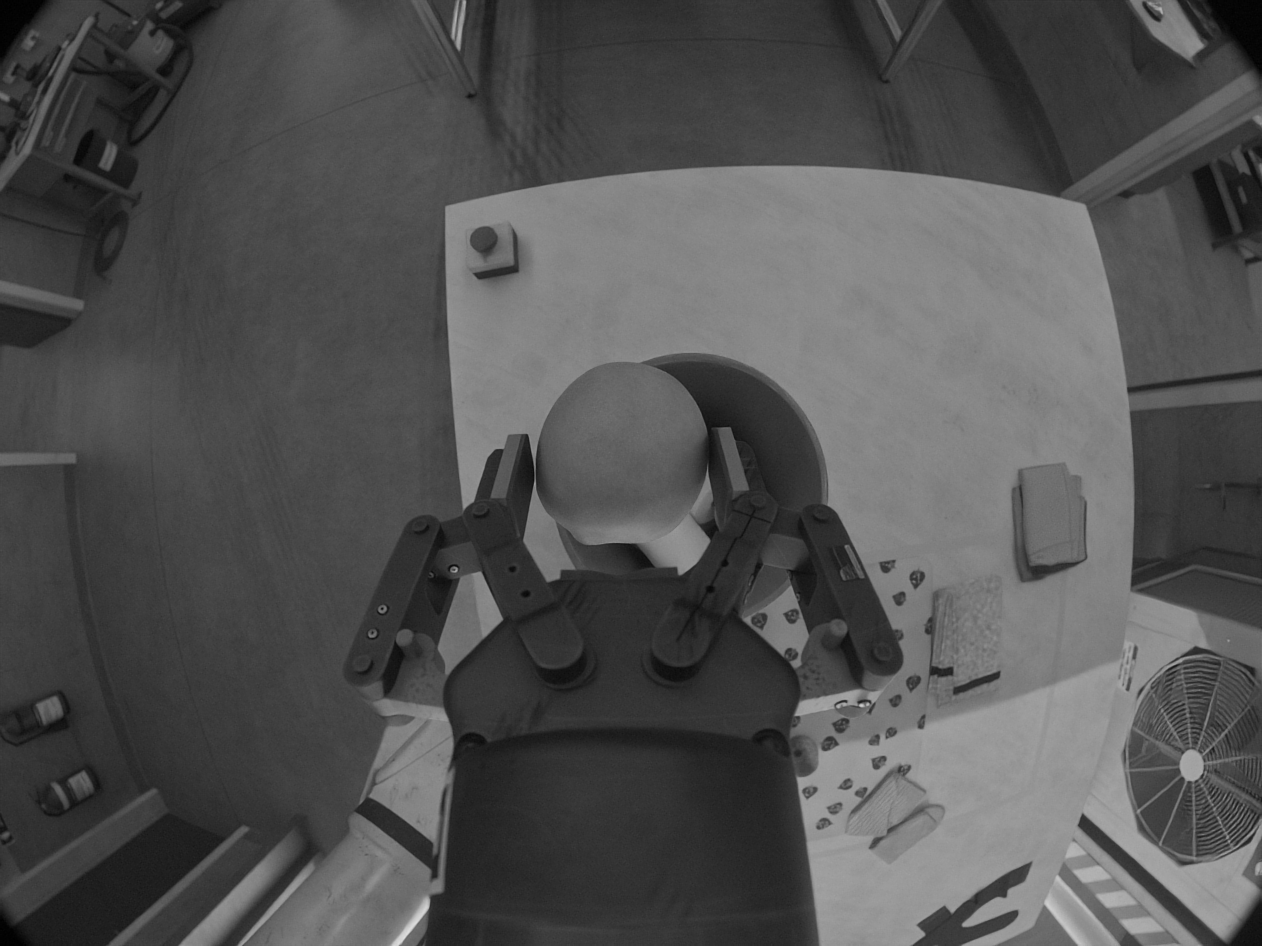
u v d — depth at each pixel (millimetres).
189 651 1731
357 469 1629
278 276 1614
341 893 360
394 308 1594
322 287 1606
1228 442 825
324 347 1616
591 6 1489
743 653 112
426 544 139
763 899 57
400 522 1629
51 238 1335
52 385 1745
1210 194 1288
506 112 1536
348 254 1594
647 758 70
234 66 1582
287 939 293
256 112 1587
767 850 64
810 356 721
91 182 1283
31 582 1354
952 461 715
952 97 1425
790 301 718
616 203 724
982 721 731
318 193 1589
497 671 110
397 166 1568
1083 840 1195
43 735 1191
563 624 110
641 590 127
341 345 1611
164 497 1698
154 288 1658
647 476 165
